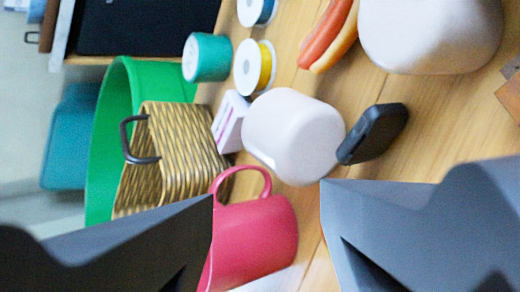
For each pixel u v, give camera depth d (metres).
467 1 0.254
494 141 0.278
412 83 0.340
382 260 0.057
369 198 0.063
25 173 1.968
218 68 0.607
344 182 0.083
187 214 0.071
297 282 0.426
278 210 0.437
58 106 1.751
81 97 1.814
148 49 1.525
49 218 1.954
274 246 0.413
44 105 1.896
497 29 0.276
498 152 0.275
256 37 0.569
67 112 1.750
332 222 0.084
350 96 0.399
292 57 0.490
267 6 0.529
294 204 0.448
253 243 0.400
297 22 0.492
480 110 0.289
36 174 2.002
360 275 0.070
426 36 0.234
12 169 1.924
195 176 0.518
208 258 0.433
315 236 0.413
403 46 0.245
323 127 0.367
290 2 0.510
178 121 0.595
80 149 1.798
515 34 0.276
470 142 0.292
